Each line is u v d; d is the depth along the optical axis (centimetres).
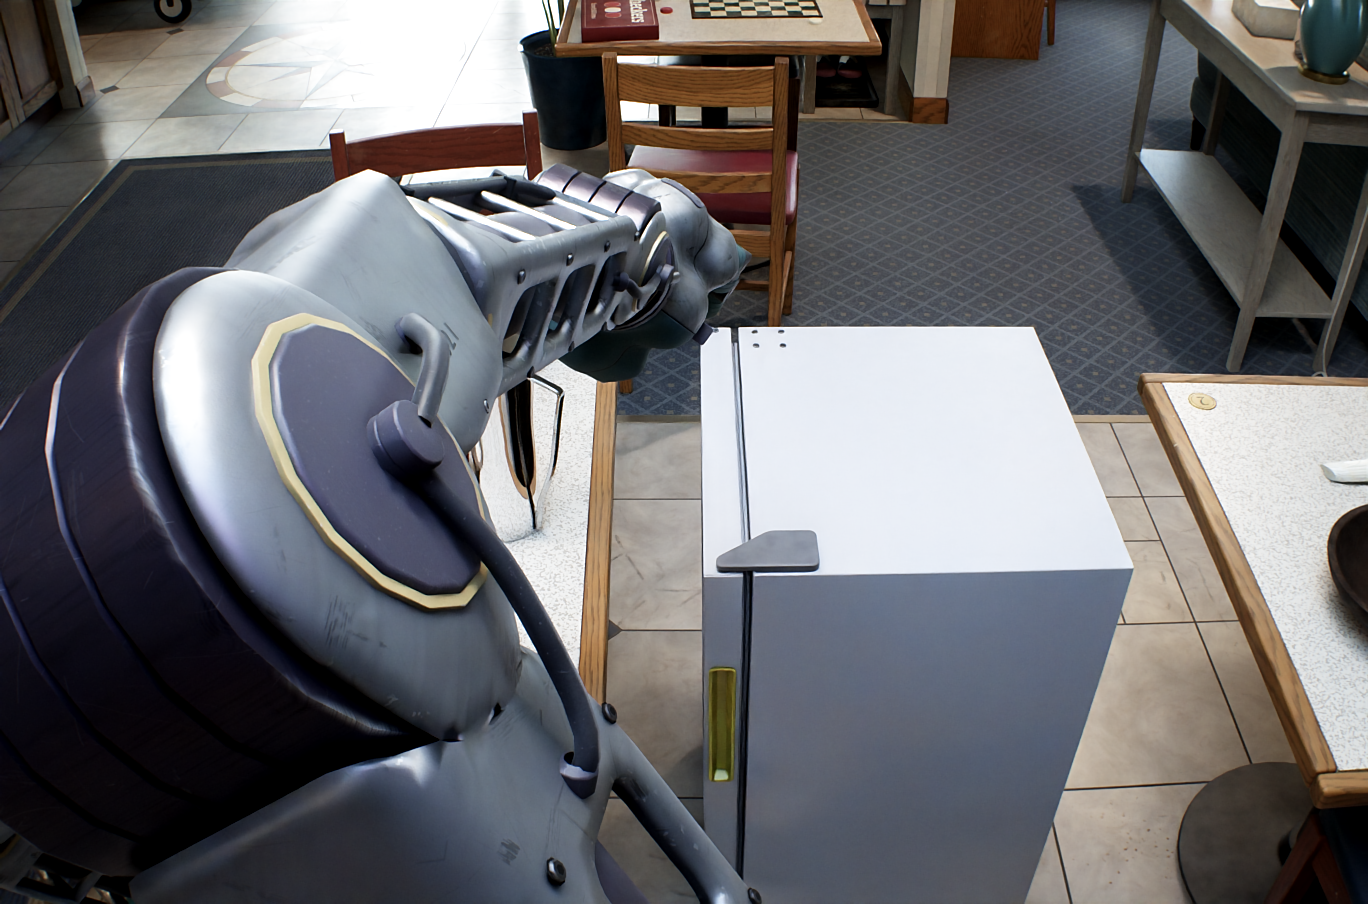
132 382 20.4
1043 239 365.6
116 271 353.8
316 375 23.3
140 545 19.5
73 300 340.0
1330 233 319.2
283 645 20.5
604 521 145.2
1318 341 319.5
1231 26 302.3
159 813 22.1
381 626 21.7
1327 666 124.4
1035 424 142.9
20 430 21.6
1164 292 340.1
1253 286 290.3
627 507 263.4
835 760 140.8
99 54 532.3
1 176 418.8
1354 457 154.7
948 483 134.0
